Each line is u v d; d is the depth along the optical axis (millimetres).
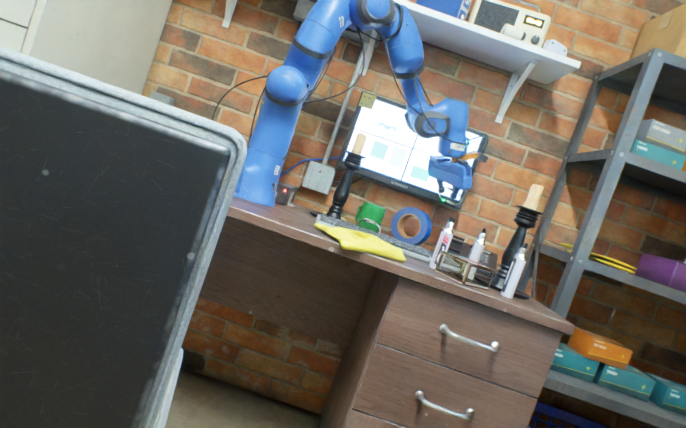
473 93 1804
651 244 1826
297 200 1833
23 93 438
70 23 1300
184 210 486
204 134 502
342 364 1713
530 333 1156
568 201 1821
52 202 462
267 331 1861
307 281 1681
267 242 1676
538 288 1840
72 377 501
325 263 1677
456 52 1785
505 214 1827
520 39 1567
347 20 1399
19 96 438
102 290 488
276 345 1864
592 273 1834
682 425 1488
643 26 1712
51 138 450
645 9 1781
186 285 509
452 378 1164
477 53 1719
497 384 1171
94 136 457
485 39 1567
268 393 1874
